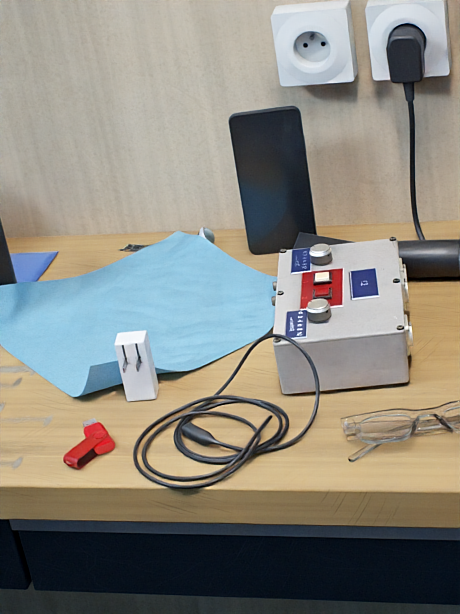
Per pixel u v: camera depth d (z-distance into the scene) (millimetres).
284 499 1168
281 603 1897
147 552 1313
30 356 1426
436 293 1415
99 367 1312
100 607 1979
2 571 1369
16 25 1563
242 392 1305
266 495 1170
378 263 1360
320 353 1256
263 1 1484
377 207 1572
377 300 1295
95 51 1557
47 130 1620
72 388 1356
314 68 1471
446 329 1349
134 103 1577
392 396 1260
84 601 1980
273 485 1168
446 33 1428
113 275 1564
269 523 1184
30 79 1592
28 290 1511
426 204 1556
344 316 1278
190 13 1509
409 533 1188
